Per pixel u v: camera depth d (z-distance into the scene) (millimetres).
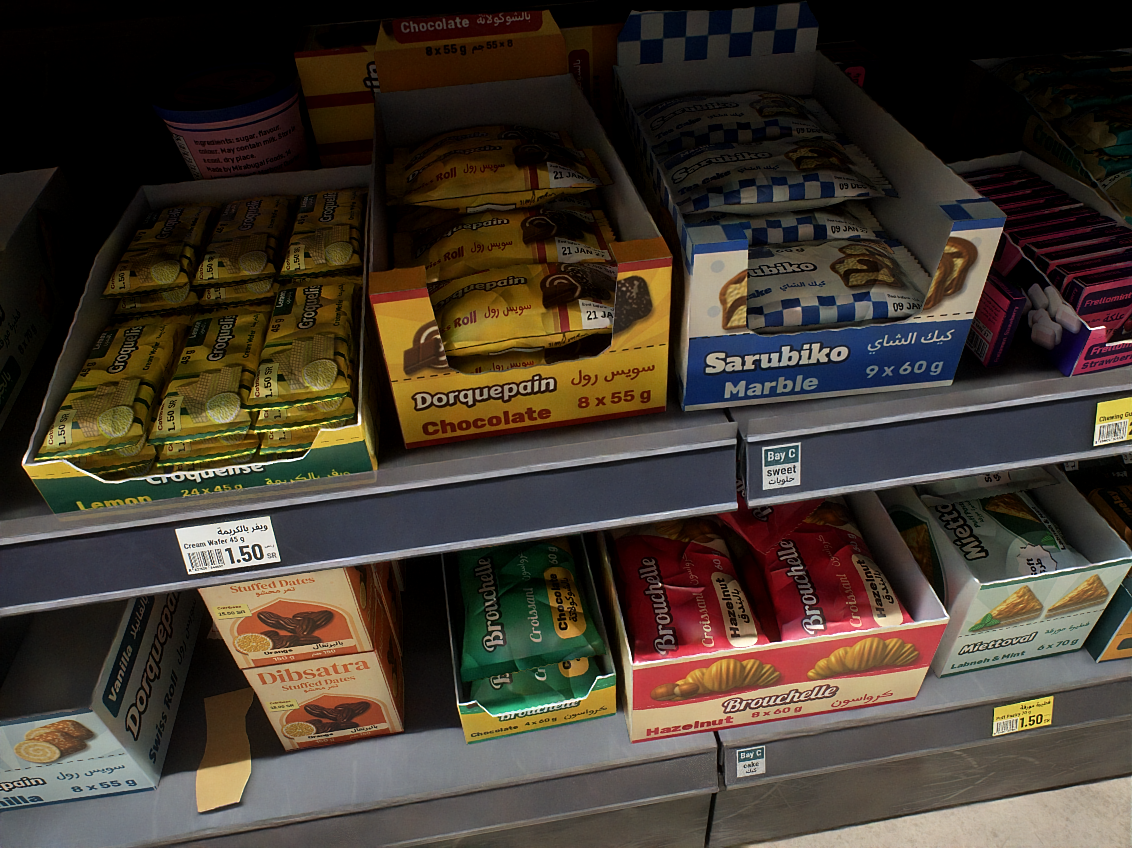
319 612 517
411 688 653
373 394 463
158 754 607
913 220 503
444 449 456
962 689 631
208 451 425
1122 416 474
